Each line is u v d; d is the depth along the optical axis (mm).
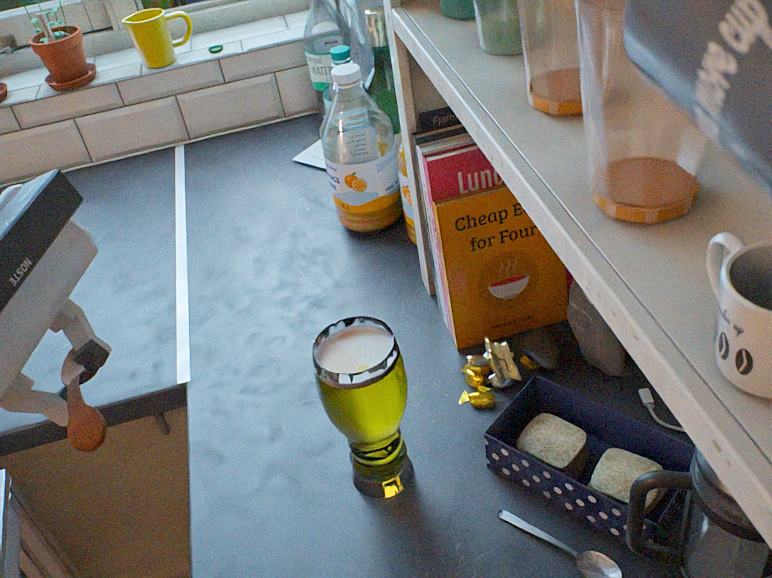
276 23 1553
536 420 811
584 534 735
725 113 178
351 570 738
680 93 195
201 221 1289
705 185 468
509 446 760
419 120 897
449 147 866
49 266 510
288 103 1538
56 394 478
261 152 1459
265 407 926
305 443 872
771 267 342
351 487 815
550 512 759
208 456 877
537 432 797
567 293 973
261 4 1574
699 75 182
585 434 789
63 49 1369
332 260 1148
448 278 904
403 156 1066
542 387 835
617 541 724
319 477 832
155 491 1497
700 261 412
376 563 740
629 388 871
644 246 429
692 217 444
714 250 359
